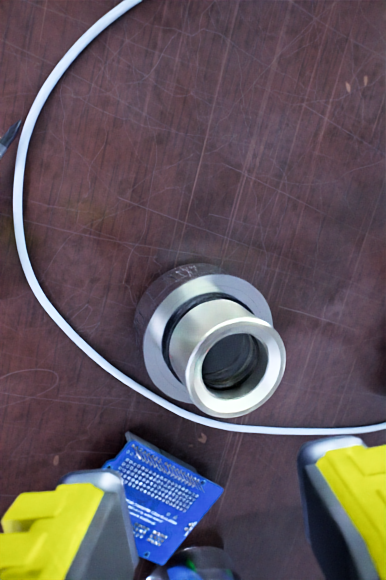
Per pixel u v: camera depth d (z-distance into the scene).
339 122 0.221
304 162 0.221
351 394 0.275
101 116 0.185
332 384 0.267
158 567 0.251
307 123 0.216
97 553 0.074
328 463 0.084
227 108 0.201
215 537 0.270
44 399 0.210
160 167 0.198
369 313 0.262
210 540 0.269
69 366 0.210
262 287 0.233
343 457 0.084
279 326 0.243
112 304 0.208
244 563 0.285
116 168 0.192
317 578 0.313
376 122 0.228
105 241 0.199
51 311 0.197
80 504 0.082
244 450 0.259
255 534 0.281
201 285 0.187
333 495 0.077
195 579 0.237
